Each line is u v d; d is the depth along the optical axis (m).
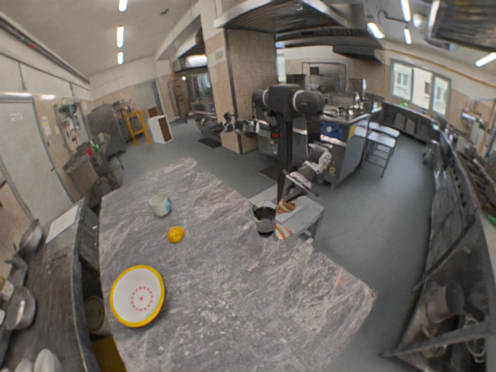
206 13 1.678
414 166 2.164
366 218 1.500
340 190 1.912
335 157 1.637
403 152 2.620
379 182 1.938
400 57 2.573
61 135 1.337
